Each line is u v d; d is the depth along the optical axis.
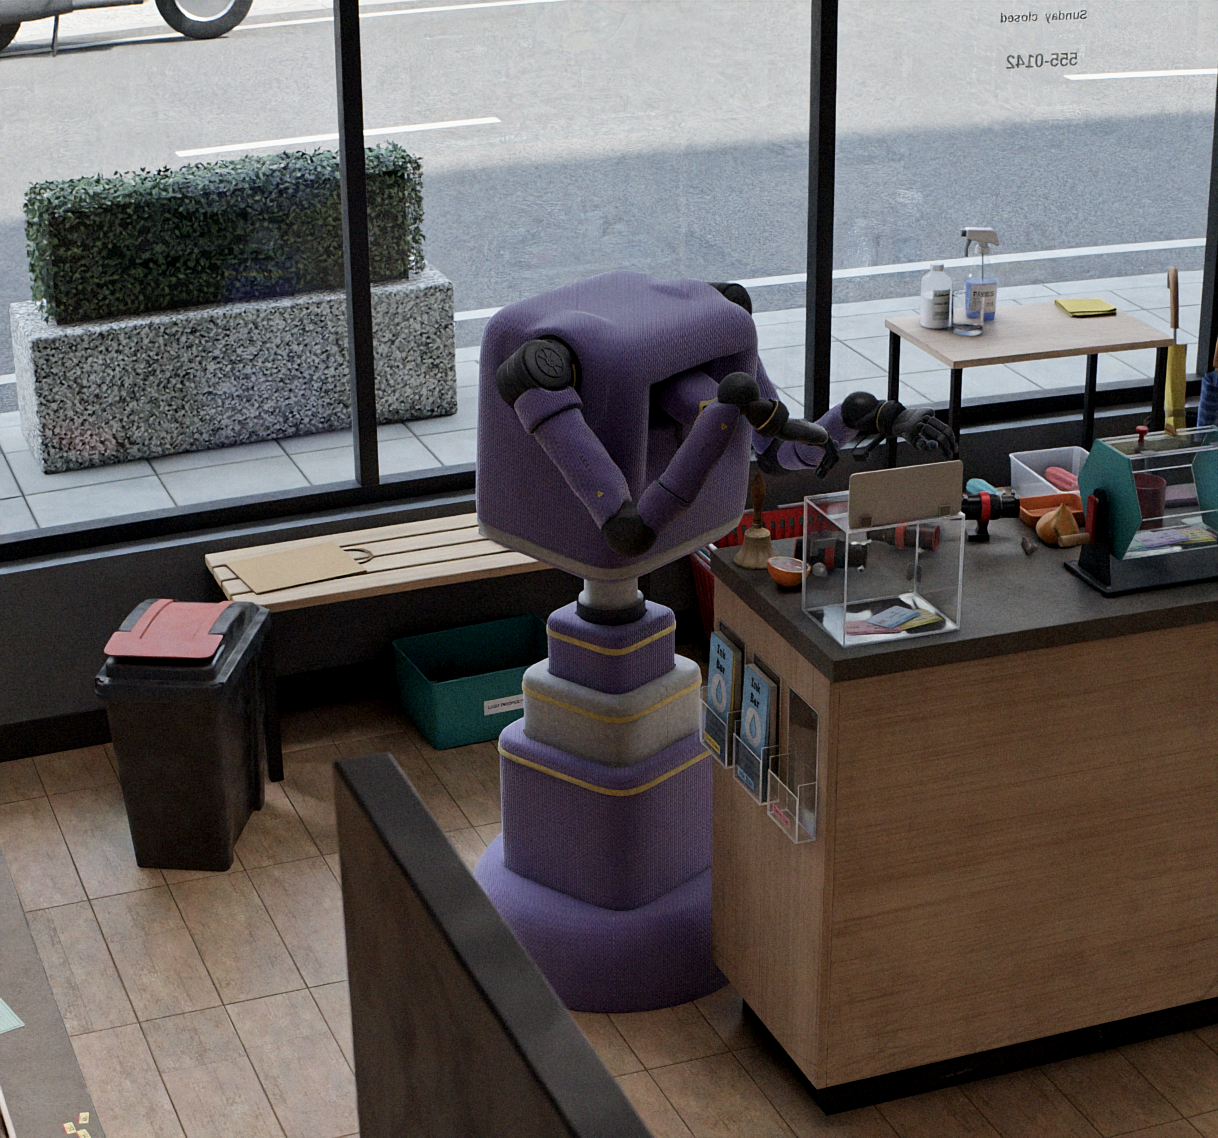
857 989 4.476
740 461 4.662
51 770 5.824
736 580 4.440
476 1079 0.566
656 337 4.373
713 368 4.541
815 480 6.325
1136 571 4.430
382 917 0.622
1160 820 4.554
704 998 4.982
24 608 5.709
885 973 4.482
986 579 4.416
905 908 4.431
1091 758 4.428
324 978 5.044
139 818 5.354
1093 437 6.568
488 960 0.559
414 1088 0.625
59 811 5.650
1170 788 4.528
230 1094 4.696
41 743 5.876
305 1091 4.705
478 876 5.062
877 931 4.431
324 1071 4.762
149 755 5.261
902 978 4.502
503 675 5.867
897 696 4.214
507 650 6.148
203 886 5.358
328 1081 4.733
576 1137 0.503
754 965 4.720
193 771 5.272
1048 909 4.553
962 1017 4.597
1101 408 6.607
